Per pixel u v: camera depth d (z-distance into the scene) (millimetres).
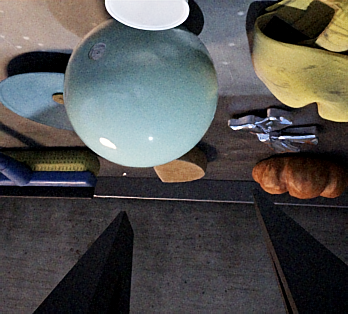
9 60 546
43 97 617
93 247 157
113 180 931
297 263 131
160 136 379
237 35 451
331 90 405
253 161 764
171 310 835
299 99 416
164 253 872
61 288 144
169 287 849
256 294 807
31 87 592
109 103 371
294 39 447
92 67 378
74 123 402
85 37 403
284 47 394
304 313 117
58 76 561
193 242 865
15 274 936
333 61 401
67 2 433
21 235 962
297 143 643
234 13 421
